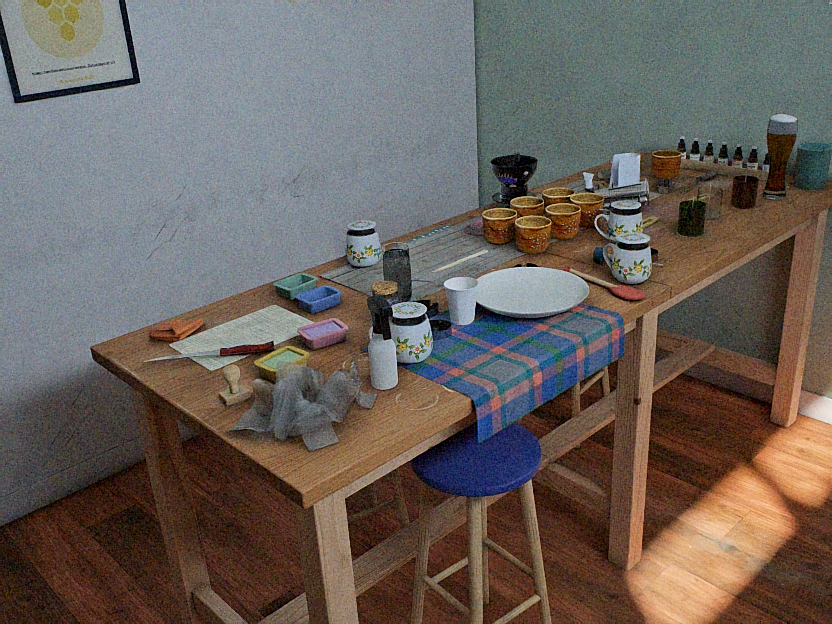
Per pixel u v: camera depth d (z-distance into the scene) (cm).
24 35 242.7
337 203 341.5
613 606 229.1
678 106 309.5
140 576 250.8
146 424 193.7
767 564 240.6
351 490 153.0
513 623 225.5
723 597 229.9
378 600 236.2
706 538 252.3
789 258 297.1
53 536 270.6
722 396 327.0
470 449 191.2
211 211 301.9
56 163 259.4
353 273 221.9
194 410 160.8
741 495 270.2
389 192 359.8
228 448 150.6
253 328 193.6
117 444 300.4
